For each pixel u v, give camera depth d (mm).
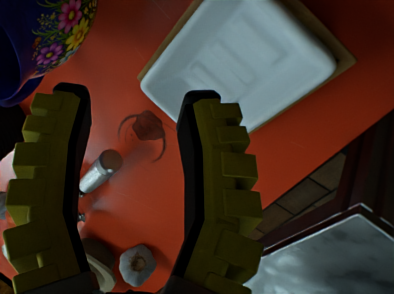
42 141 118
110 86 372
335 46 208
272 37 236
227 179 112
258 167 341
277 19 204
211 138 120
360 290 417
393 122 460
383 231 351
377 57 233
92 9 283
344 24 230
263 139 318
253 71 257
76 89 129
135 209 501
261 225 1638
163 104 288
